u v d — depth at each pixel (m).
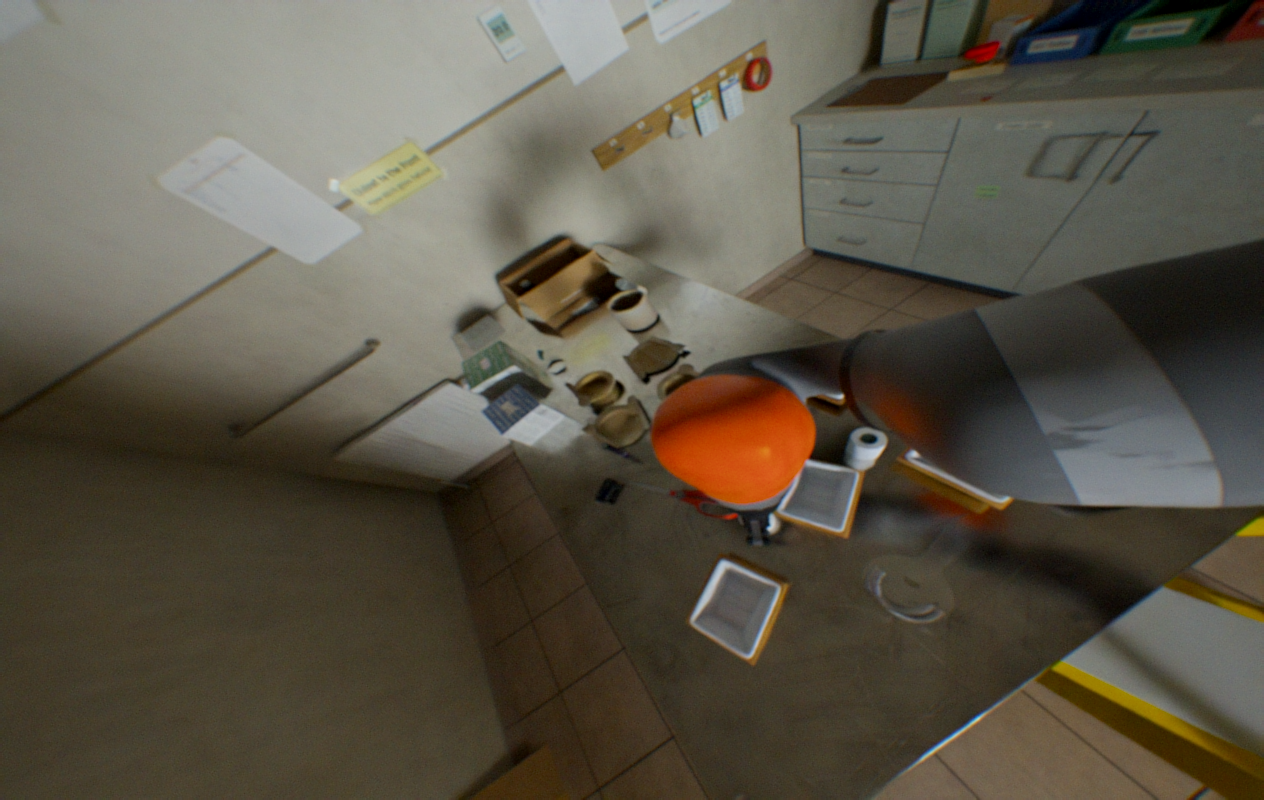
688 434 0.234
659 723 1.090
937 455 0.174
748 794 0.389
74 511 0.889
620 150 1.145
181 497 1.079
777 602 0.454
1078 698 0.526
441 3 0.785
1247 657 0.660
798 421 0.245
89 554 0.846
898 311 1.653
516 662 1.349
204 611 0.905
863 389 0.221
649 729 1.090
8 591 0.724
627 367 0.875
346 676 1.000
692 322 0.885
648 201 1.361
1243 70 0.724
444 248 1.131
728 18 1.068
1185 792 0.723
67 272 0.794
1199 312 0.115
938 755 0.863
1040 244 1.182
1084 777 0.775
